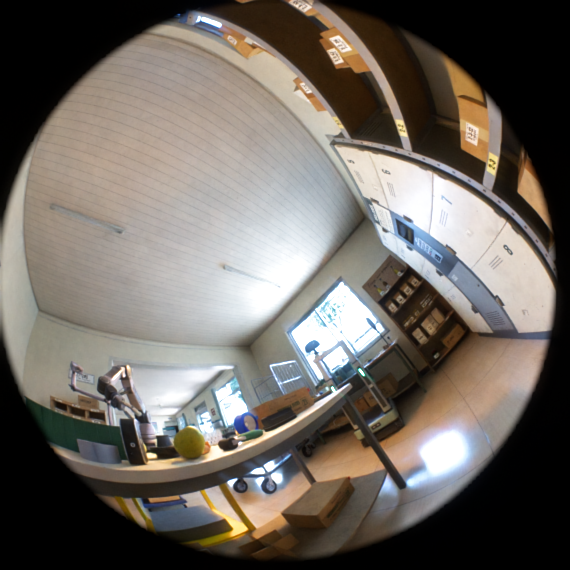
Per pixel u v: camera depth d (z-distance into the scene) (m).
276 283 3.116
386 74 0.158
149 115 0.727
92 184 0.801
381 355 1.648
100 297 1.570
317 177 2.028
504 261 0.243
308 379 2.983
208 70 0.622
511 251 0.176
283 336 3.729
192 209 1.642
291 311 3.761
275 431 0.373
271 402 0.629
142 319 2.227
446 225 0.584
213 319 3.045
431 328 1.586
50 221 0.560
